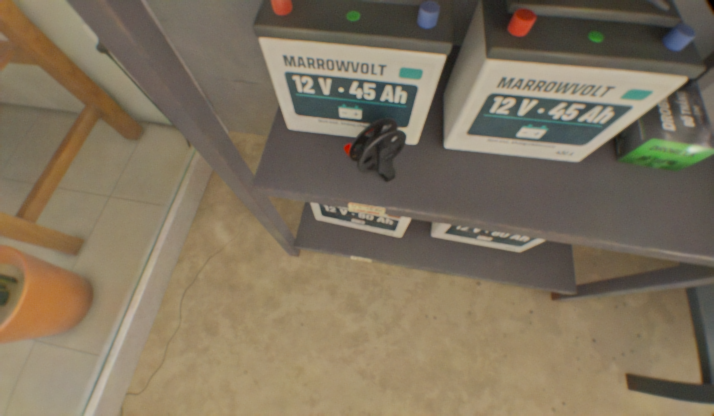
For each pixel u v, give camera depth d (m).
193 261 0.952
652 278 0.583
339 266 0.938
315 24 0.340
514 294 0.895
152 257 0.857
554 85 0.356
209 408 0.796
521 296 0.892
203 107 0.333
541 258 0.815
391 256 0.825
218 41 0.751
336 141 0.518
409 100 0.414
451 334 0.856
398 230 0.789
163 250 0.880
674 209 0.459
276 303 0.899
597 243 0.449
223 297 0.908
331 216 0.809
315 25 0.339
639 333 0.846
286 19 0.344
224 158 0.398
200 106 0.327
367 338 0.857
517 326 0.860
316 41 0.348
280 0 0.331
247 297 0.907
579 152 0.468
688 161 0.458
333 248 0.837
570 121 0.408
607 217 0.457
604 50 0.317
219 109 1.021
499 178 0.486
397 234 0.821
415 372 0.821
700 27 0.516
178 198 0.927
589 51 0.316
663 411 0.771
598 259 0.930
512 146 0.477
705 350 0.653
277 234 0.723
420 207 0.469
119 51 0.242
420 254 0.826
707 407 0.766
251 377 0.823
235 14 0.671
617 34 0.326
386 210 0.478
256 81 0.863
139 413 0.794
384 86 0.398
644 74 0.328
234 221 1.002
